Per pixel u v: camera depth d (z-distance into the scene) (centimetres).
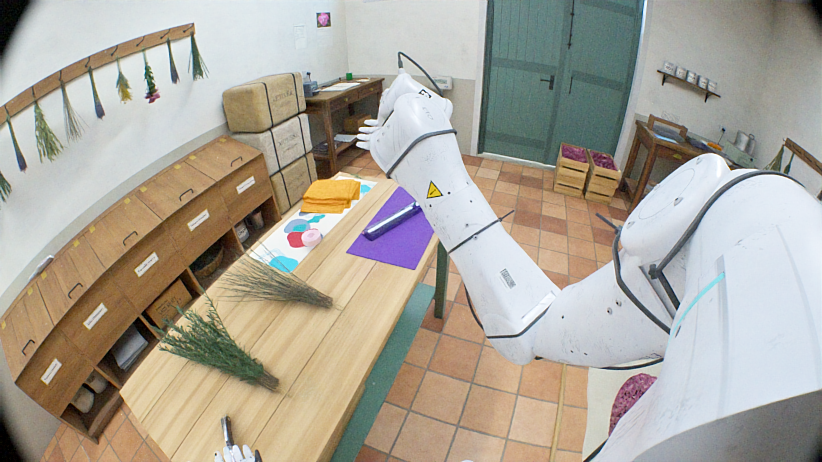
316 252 100.0
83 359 81.8
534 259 217.2
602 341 20.8
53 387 57.9
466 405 133.9
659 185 17.6
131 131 129.4
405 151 36.4
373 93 328.3
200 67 151.7
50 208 81.2
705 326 5.3
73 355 75.6
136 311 120.4
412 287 88.5
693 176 12.8
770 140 155.6
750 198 6.9
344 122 347.4
